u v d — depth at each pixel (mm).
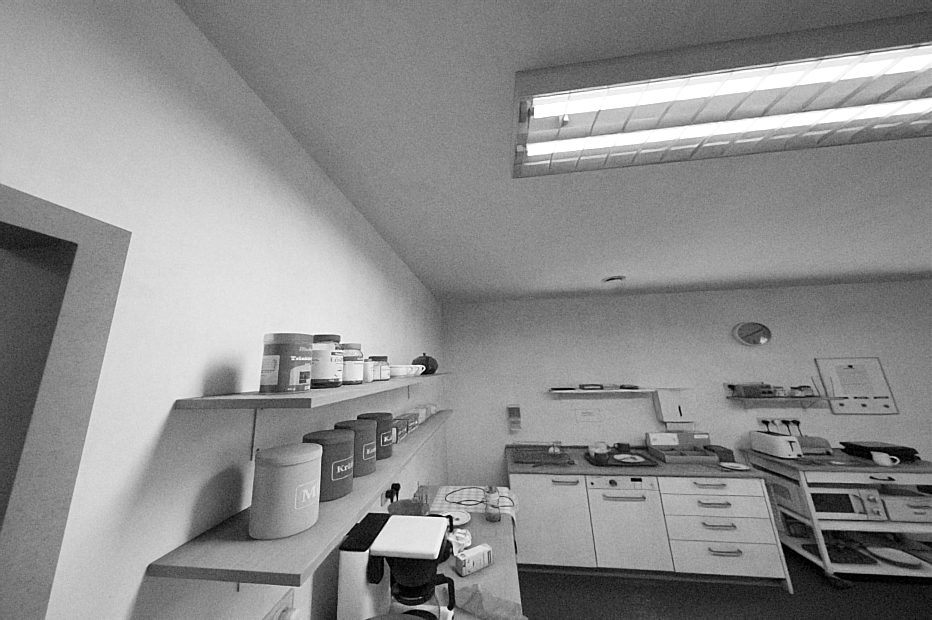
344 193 1122
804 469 2020
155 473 443
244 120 669
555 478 2161
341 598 743
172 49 519
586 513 2087
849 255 1951
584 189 1135
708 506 2004
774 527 1933
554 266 2024
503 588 972
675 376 2727
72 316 359
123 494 404
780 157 982
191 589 480
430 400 2317
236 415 588
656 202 1241
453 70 666
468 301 3055
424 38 600
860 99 696
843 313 2663
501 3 545
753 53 603
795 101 708
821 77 654
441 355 2968
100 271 389
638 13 566
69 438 349
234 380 590
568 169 912
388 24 574
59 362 345
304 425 792
